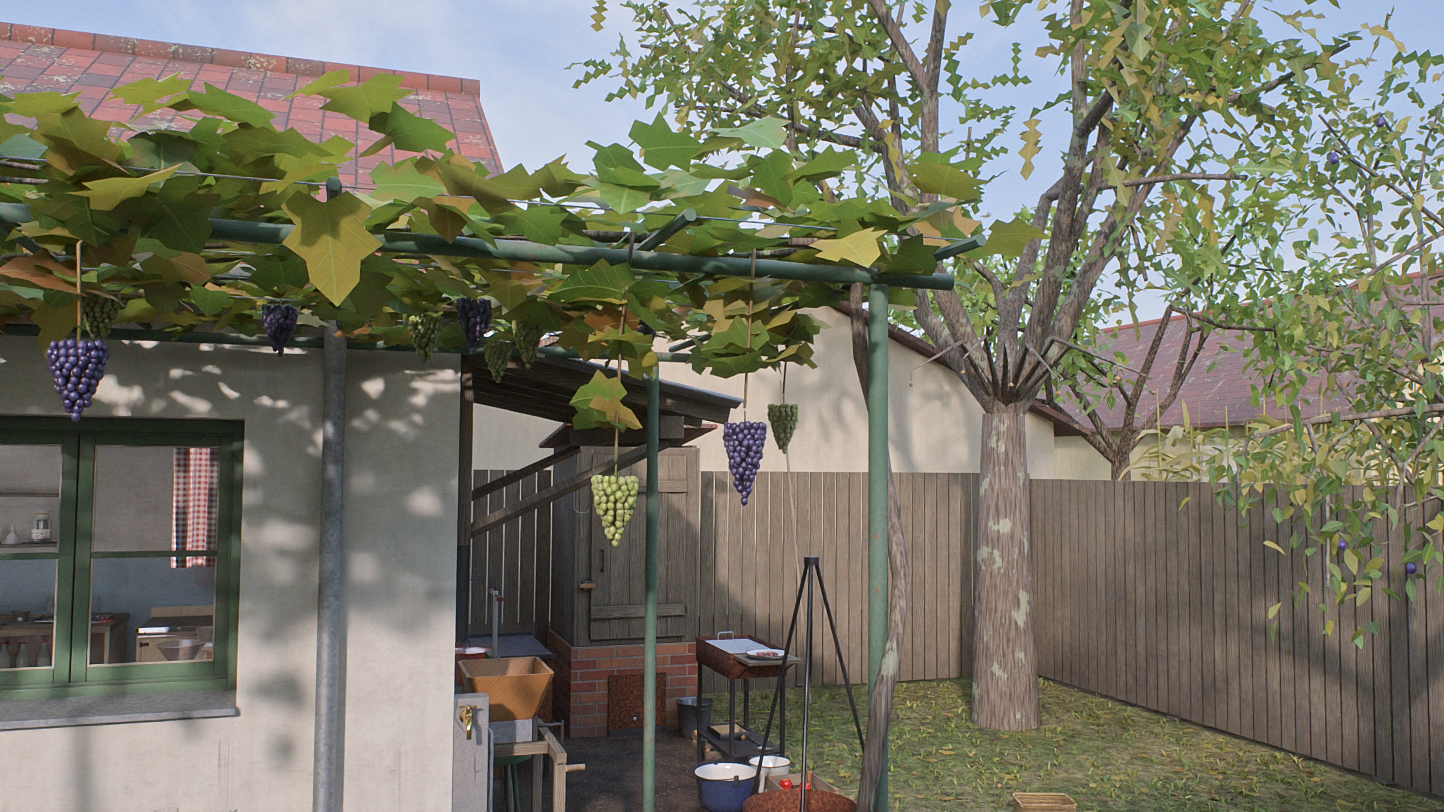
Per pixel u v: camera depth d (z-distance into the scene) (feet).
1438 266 15.335
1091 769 22.168
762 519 29.997
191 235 6.770
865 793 8.293
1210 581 25.967
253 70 19.725
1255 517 24.719
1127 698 28.603
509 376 16.220
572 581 25.251
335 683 13.669
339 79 6.572
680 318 12.294
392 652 14.153
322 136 17.043
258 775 13.564
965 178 7.646
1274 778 21.740
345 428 14.093
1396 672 21.330
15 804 12.703
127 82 17.671
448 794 14.298
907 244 8.092
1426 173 18.187
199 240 6.825
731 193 7.263
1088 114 23.175
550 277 9.477
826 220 8.672
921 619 31.456
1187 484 26.772
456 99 20.550
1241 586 25.068
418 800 14.172
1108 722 26.745
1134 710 28.110
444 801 14.278
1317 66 24.340
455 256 8.253
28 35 18.626
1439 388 16.870
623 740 24.616
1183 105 24.670
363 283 9.279
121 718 13.001
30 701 13.266
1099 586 29.759
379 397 14.249
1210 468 13.586
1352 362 15.933
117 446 13.897
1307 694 23.274
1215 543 25.855
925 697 29.517
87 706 13.208
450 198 7.219
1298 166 14.791
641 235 8.686
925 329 28.309
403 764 14.132
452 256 8.247
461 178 6.653
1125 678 28.688
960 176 7.609
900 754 23.590
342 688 13.933
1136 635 28.335
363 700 14.009
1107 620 29.417
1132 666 28.452
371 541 14.132
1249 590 24.844
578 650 24.906
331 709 13.604
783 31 25.103
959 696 29.681
